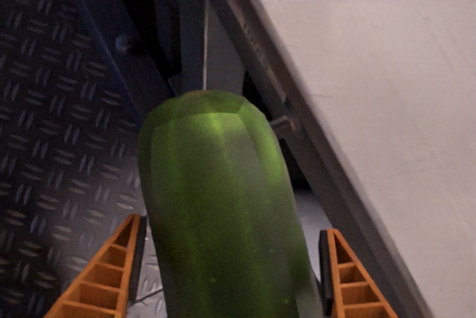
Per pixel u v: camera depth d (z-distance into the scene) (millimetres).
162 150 280
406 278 420
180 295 291
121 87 1259
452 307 416
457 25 445
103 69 1329
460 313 416
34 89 1320
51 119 1311
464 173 430
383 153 430
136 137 1309
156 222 289
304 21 443
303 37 441
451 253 421
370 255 519
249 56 567
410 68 440
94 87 1323
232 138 279
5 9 1344
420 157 431
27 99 1316
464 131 434
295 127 529
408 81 438
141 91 1219
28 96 1317
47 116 1312
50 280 1263
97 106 1317
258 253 284
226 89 780
